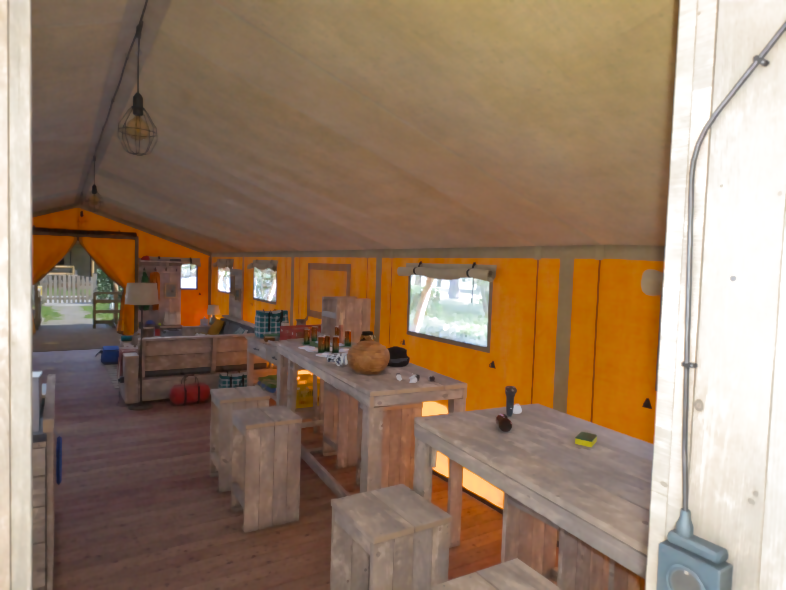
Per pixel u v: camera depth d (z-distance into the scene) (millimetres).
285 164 3588
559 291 3535
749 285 689
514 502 2665
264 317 6827
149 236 11015
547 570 2905
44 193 7277
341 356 3899
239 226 6925
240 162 3873
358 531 2250
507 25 1540
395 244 5032
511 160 2463
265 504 3657
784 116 655
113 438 5402
